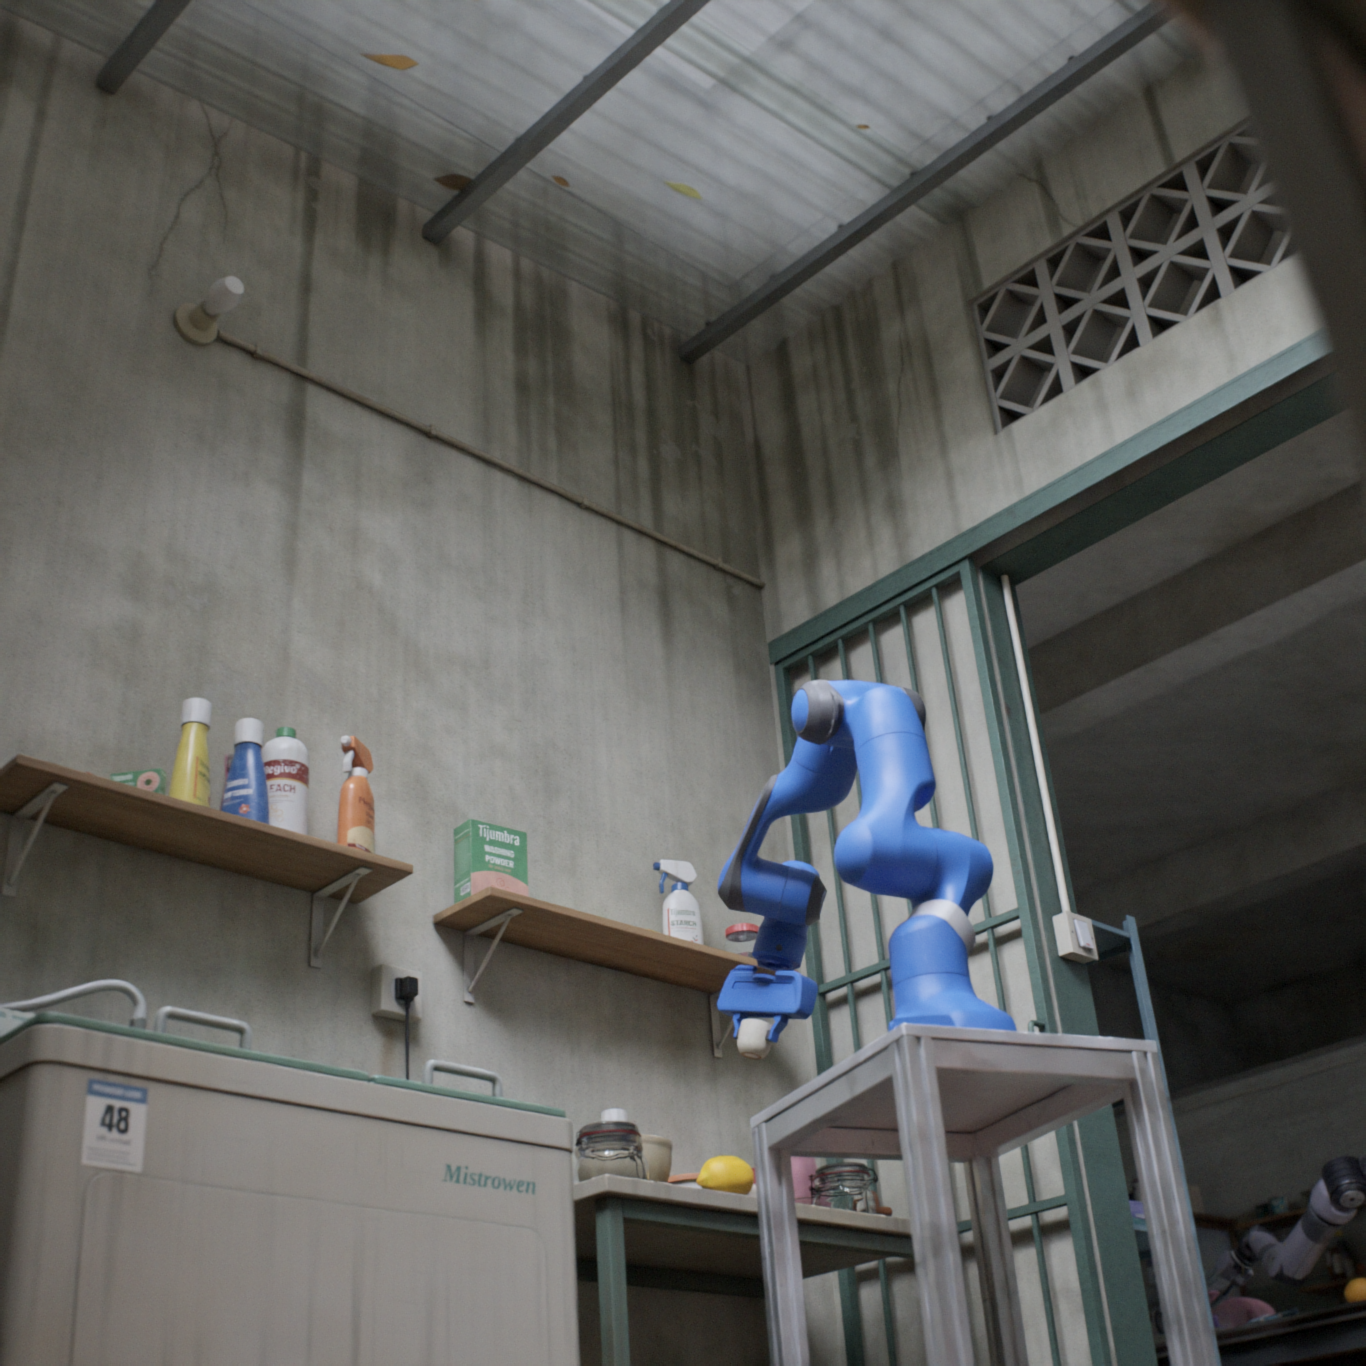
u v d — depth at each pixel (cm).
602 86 357.3
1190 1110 750.6
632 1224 275.2
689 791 377.4
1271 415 333.9
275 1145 210.3
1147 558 592.1
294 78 384.1
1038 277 391.1
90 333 313.6
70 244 318.8
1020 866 337.5
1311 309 58.3
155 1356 188.4
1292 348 325.6
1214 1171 733.1
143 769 283.9
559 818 346.4
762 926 305.7
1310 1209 408.3
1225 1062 1008.8
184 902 279.0
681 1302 316.2
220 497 319.3
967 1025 230.3
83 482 299.0
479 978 315.2
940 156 393.1
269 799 288.5
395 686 330.4
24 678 275.2
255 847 279.2
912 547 393.2
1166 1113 224.6
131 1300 189.3
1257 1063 1013.9
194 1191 200.0
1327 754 738.3
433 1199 222.9
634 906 350.8
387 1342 209.2
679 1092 338.0
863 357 425.9
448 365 380.2
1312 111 60.7
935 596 377.7
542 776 347.9
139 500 306.0
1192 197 364.2
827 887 380.4
